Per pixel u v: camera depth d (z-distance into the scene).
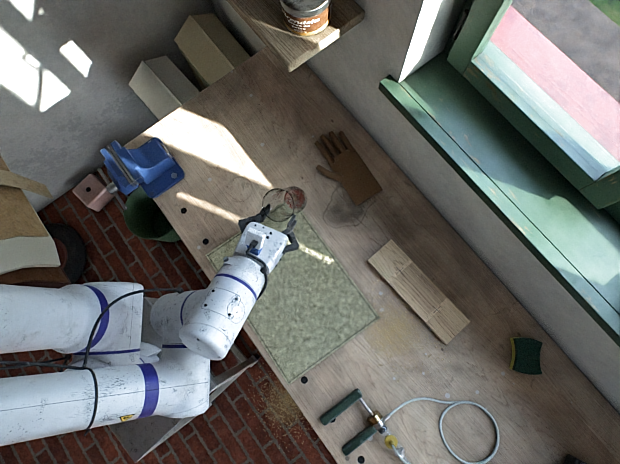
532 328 1.047
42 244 1.286
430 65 0.883
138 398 0.709
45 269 1.381
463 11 0.769
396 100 0.873
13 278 1.243
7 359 1.998
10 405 0.581
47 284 1.364
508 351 1.038
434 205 1.136
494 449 0.982
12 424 0.579
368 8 0.796
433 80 0.874
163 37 1.762
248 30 1.571
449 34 0.839
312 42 0.801
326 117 1.221
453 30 0.824
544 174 0.812
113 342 0.964
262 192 1.180
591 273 0.763
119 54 1.689
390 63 0.856
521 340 1.017
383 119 1.059
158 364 0.779
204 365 0.815
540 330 1.045
